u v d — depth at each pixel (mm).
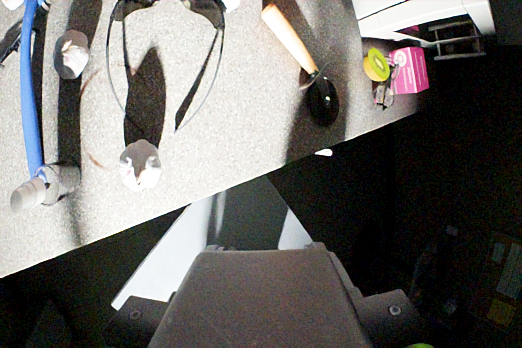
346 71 343
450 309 797
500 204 802
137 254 1071
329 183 1555
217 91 262
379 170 1810
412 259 1733
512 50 281
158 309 55
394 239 1939
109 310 1020
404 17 237
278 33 266
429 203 1466
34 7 112
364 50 358
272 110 296
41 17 141
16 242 162
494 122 770
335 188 1589
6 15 102
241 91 274
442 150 1253
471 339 972
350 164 1625
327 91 318
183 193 262
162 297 418
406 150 1599
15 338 423
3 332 392
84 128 200
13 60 131
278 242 519
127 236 1037
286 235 526
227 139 276
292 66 299
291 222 526
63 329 793
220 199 445
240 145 284
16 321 553
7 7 98
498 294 759
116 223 231
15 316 563
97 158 212
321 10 307
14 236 160
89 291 957
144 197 243
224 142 275
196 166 265
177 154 253
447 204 1287
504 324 627
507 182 730
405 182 1685
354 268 1853
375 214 1877
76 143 198
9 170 152
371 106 381
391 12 254
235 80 269
